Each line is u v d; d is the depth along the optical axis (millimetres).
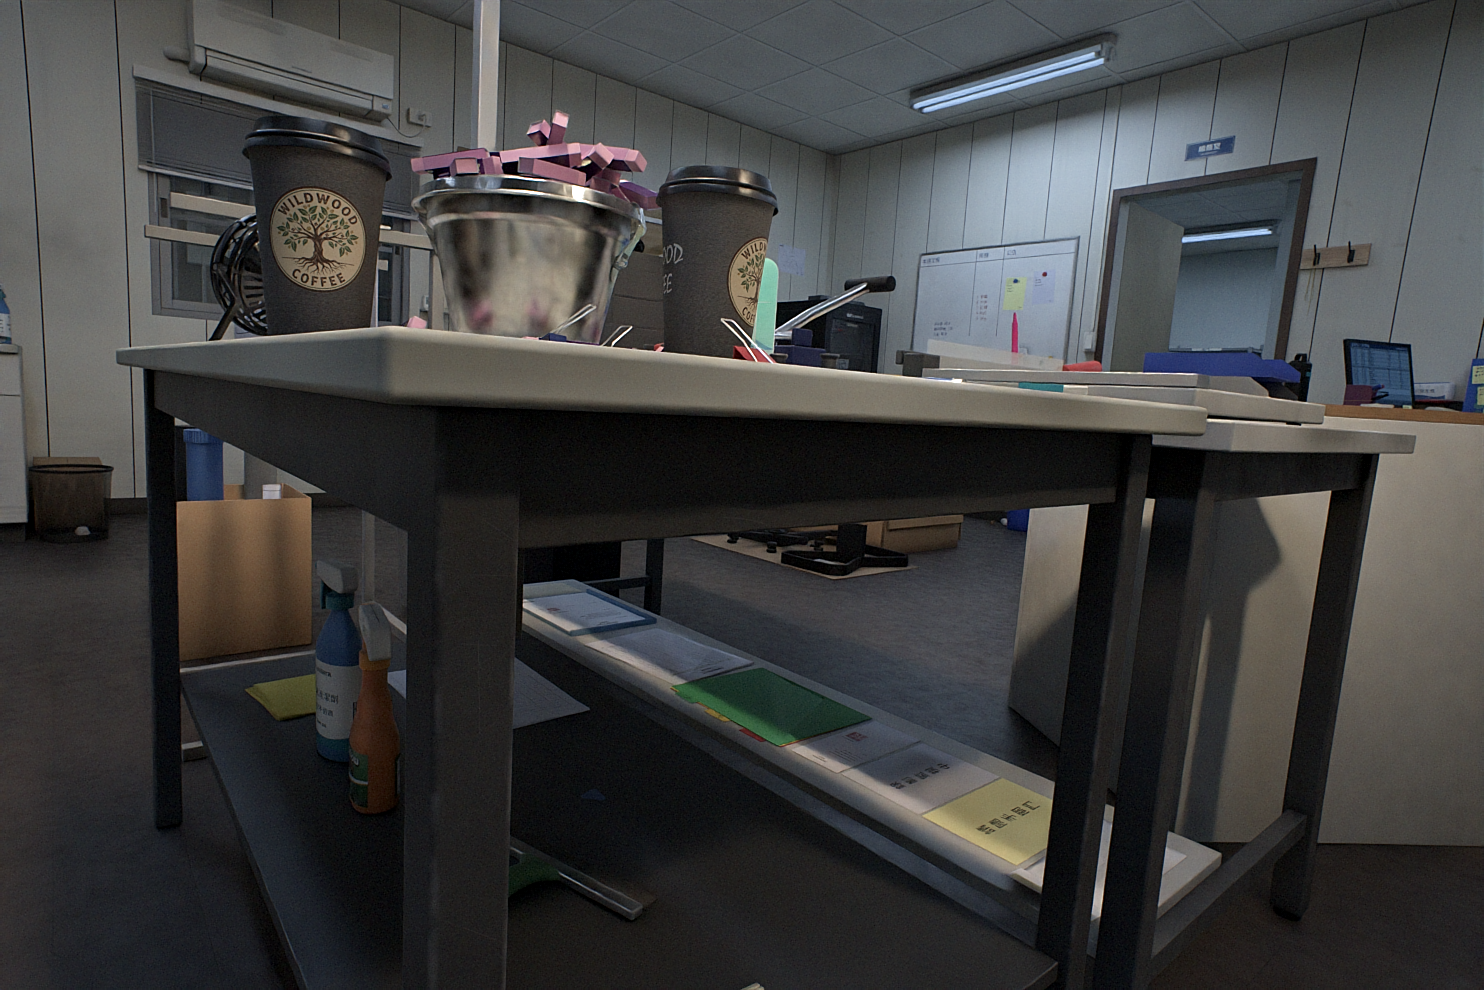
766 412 361
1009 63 4547
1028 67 4488
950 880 1267
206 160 3832
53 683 1817
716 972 695
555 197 593
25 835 1244
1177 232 5431
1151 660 786
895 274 6065
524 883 787
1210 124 4405
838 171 6462
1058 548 1842
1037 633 1916
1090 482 650
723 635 2503
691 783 1034
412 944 340
